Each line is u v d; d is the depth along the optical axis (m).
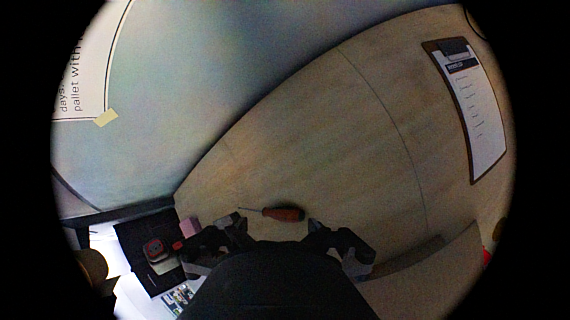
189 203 0.410
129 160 0.156
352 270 0.060
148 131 0.144
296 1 0.081
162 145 0.196
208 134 0.260
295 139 0.201
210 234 0.093
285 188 0.215
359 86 0.152
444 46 0.059
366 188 0.157
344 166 0.171
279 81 0.213
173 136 0.196
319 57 0.172
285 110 0.206
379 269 0.128
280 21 0.104
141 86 0.083
